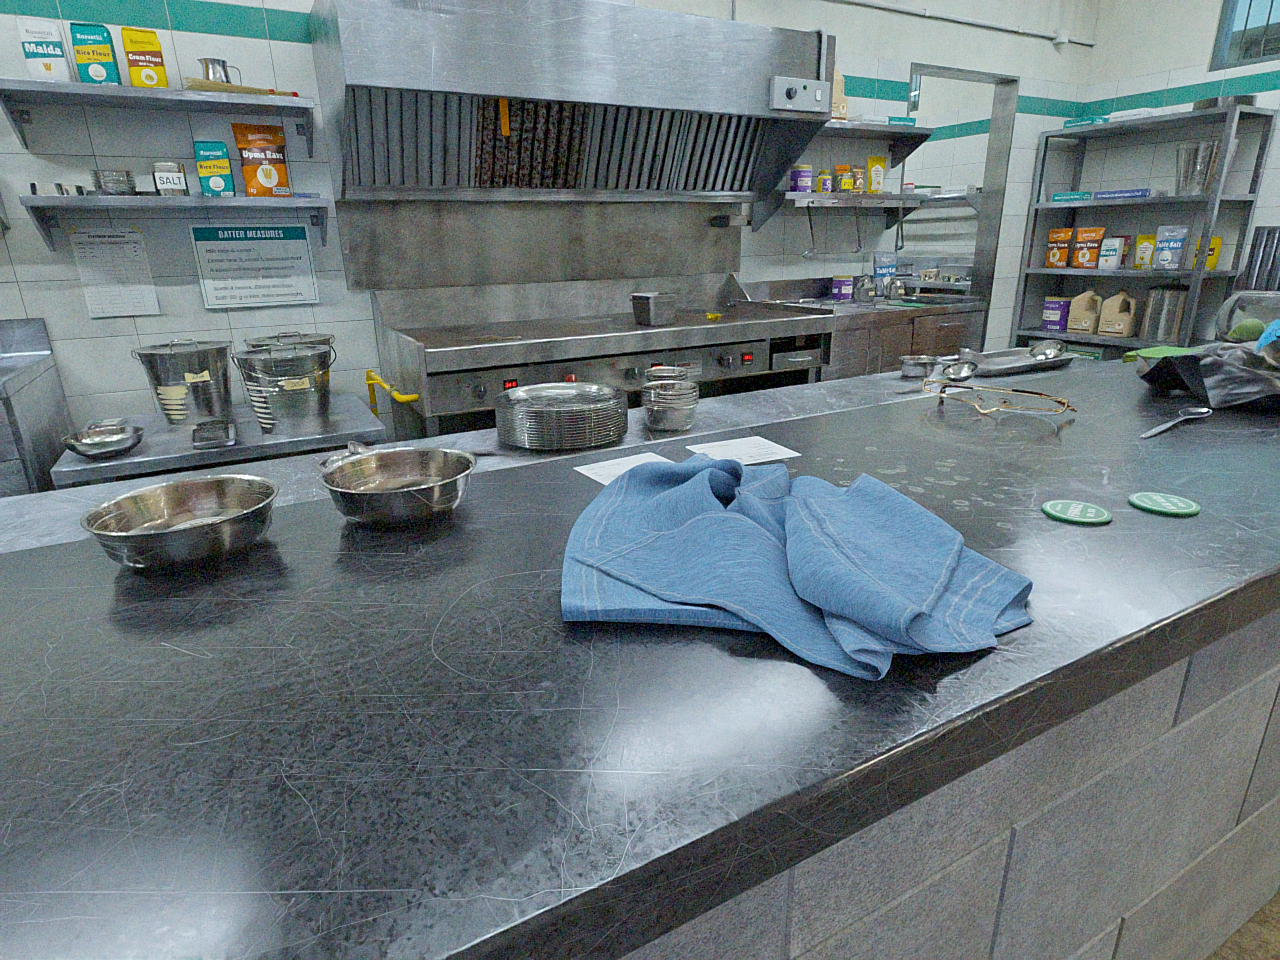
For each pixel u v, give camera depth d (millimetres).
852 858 616
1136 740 842
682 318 3194
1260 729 1052
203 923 188
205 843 214
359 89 2502
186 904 194
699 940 545
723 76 2787
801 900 596
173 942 183
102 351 2600
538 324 3075
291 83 2656
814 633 312
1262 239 3983
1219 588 353
